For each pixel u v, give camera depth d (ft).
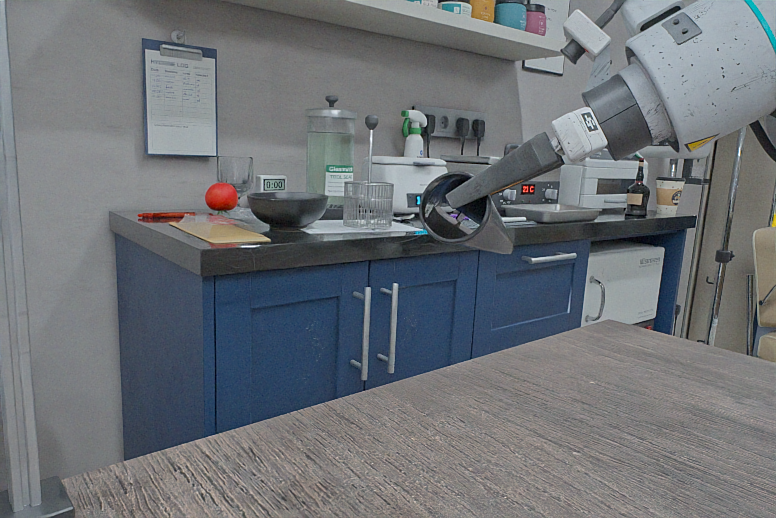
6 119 1.367
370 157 3.619
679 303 9.914
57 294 3.911
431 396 2.471
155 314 3.446
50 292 3.882
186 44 4.146
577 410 2.402
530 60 6.418
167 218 3.732
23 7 3.519
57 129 3.742
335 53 4.912
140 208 4.147
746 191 9.349
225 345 2.949
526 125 6.613
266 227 3.540
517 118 6.496
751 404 2.549
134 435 4.052
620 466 1.977
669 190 5.743
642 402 2.514
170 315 3.231
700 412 2.440
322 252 3.139
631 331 3.563
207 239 2.979
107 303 4.120
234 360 2.996
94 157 3.905
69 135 3.790
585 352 3.132
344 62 4.981
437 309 3.902
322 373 3.393
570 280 4.832
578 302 4.928
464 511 1.686
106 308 4.122
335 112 4.149
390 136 5.430
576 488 1.832
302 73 4.753
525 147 1.393
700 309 10.056
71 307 3.979
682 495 1.821
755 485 1.899
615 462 2.001
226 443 2.003
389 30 5.001
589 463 1.986
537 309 4.615
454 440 2.101
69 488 1.705
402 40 5.322
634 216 5.432
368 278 3.470
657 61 1.325
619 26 7.403
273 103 4.641
